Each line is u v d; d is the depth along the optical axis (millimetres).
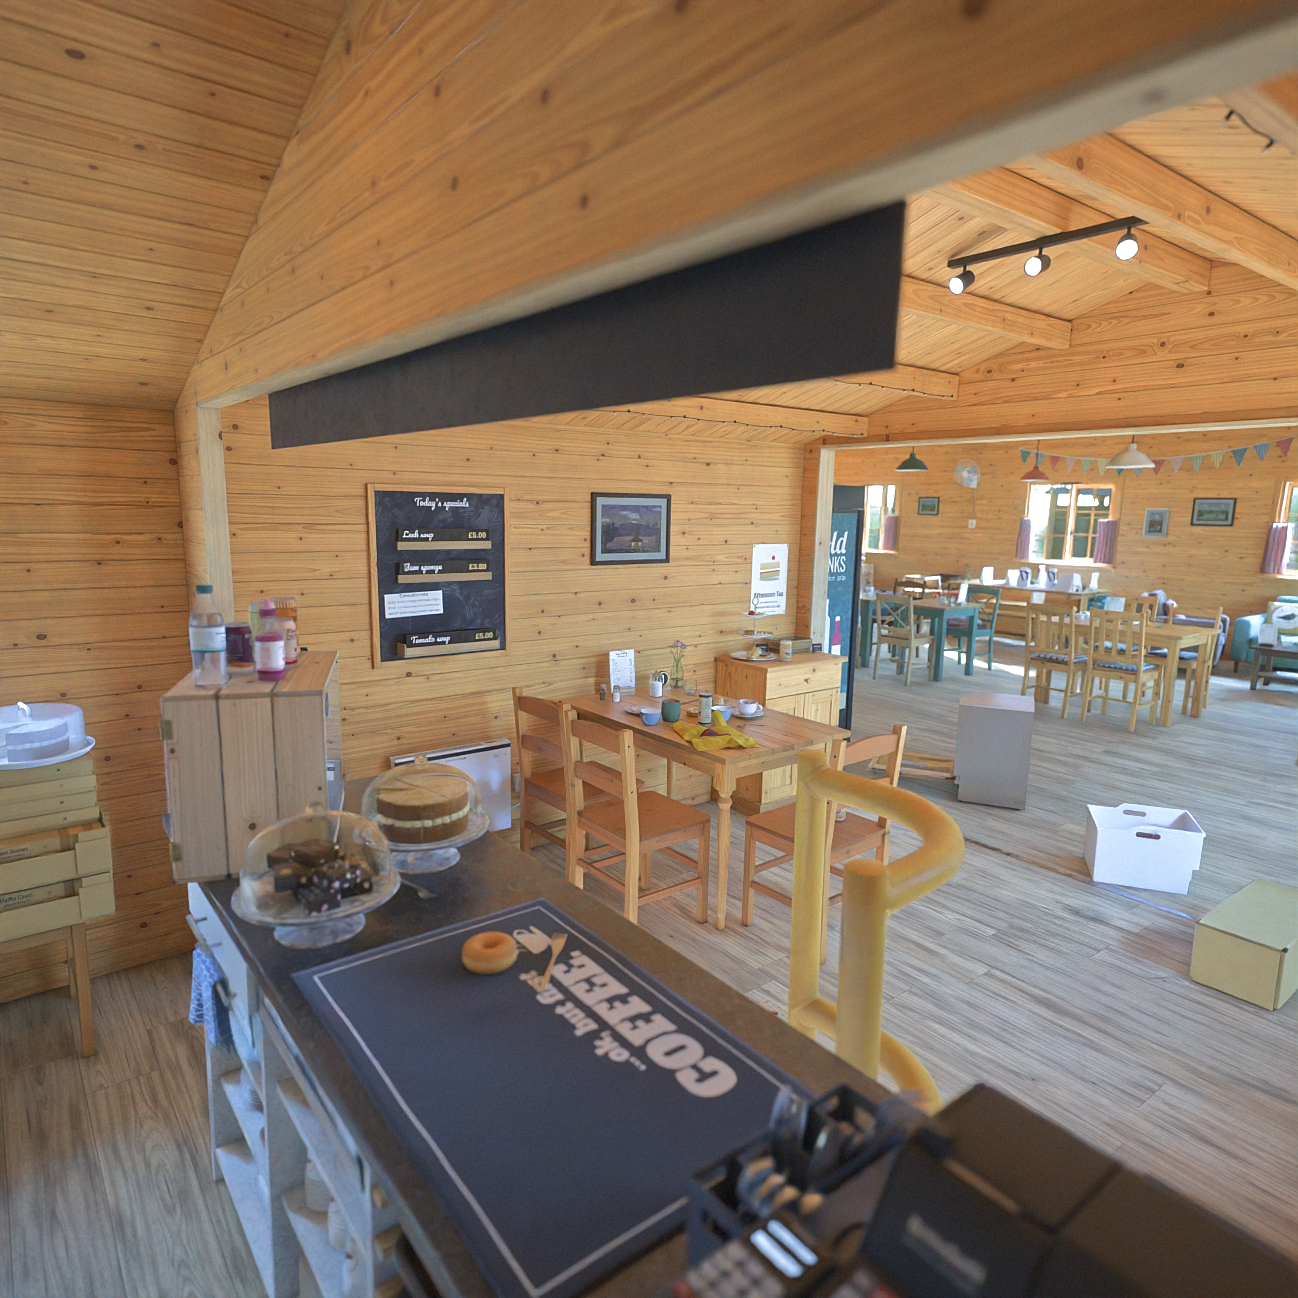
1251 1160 2354
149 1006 2941
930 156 670
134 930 3165
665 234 909
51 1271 1957
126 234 2030
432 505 3722
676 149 894
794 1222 802
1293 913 3278
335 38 1567
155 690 3090
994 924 3620
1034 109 600
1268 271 2623
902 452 13500
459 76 1231
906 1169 752
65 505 2850
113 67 1571
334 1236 1589
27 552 2807
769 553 5055
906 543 13591
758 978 3166
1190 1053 2801
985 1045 2808
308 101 1703
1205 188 2259
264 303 2059
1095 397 3798
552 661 4235
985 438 4181
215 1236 2045
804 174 768
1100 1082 2646
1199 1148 2390
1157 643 7020
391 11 1380
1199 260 3352
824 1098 1035
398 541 3630
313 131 1698
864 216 828
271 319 2029
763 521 4989
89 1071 2614
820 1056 1276
